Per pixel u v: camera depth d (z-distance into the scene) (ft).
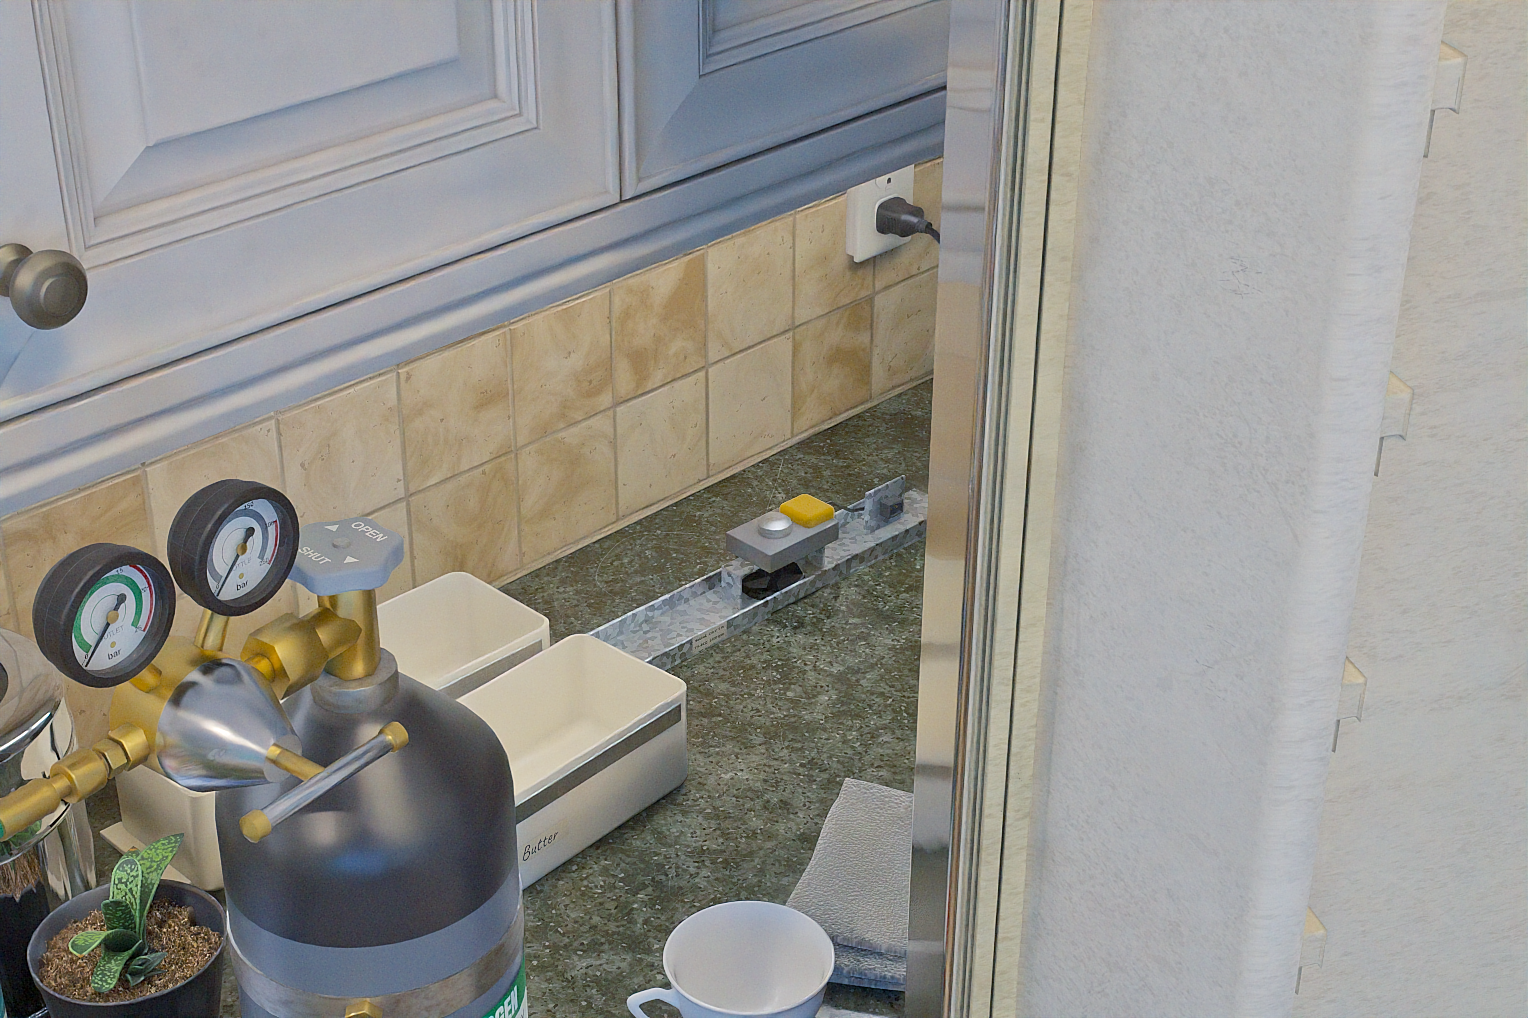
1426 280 2.809
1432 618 3.080
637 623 5.460
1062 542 2.810
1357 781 3.183
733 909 4.204
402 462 5.262
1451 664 3.132
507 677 4.843
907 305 6.517
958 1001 3.131
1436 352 2.867
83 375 3.212
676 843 4.728
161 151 3.202
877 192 6.145
